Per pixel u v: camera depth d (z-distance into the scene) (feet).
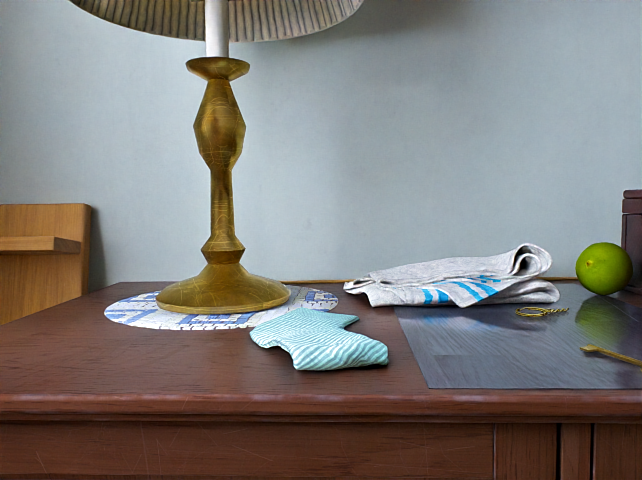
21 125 2.718
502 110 2.603
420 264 2.161
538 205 2.629
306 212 2.684
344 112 2.639
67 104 2.699
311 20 2.312
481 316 1.698
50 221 2.652
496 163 2.623
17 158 2.732
